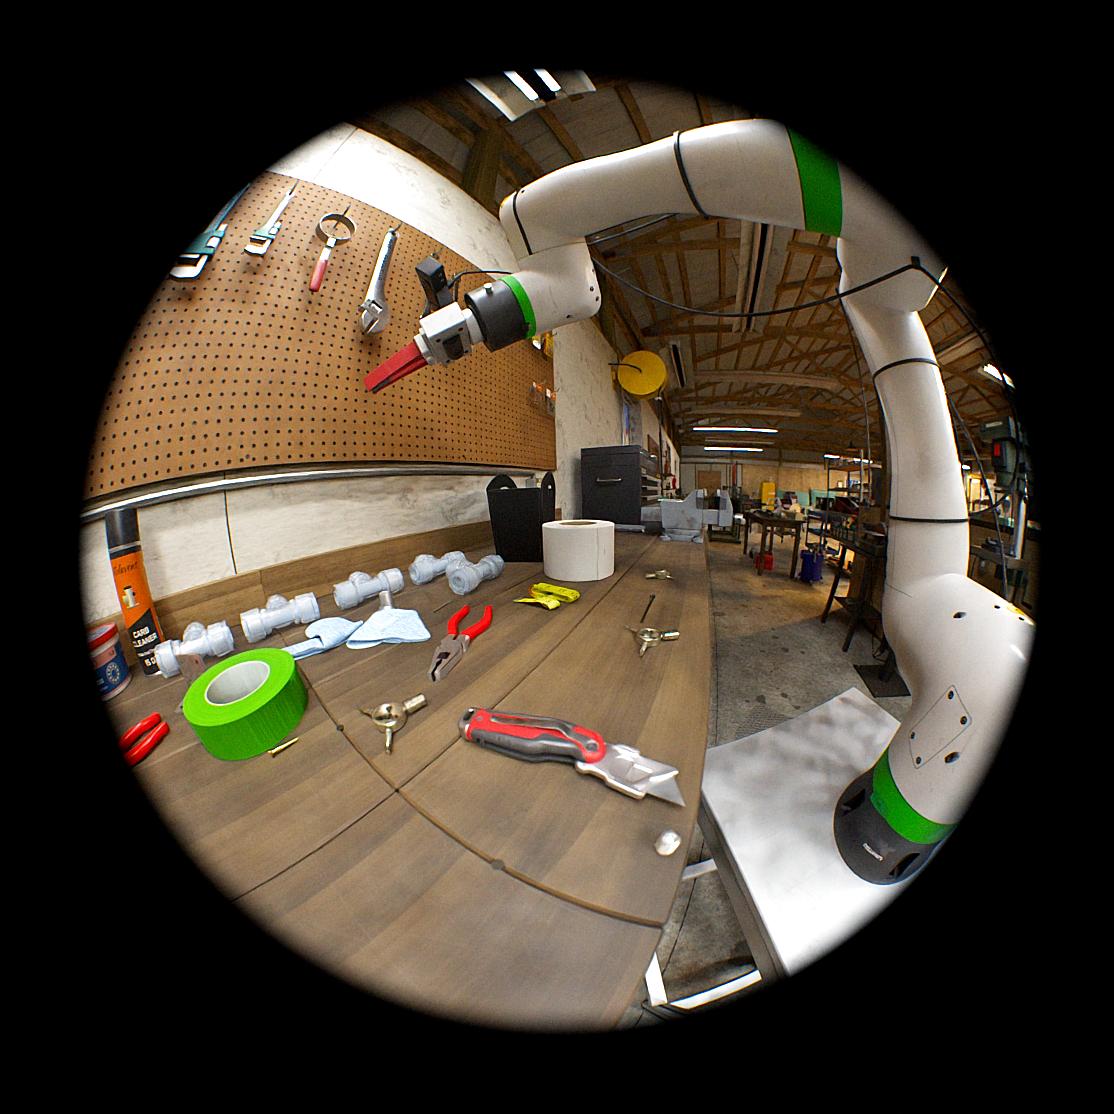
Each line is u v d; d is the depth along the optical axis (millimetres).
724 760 249
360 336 428
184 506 192
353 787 114
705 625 340
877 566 1466
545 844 100
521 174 814
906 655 126
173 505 170
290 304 254
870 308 109
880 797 75
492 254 732
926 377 88
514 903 64
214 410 202
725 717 1138
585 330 1588
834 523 3506
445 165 395
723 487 9435
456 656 279
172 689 96
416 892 60
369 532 576
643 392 2048
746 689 1305
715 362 5229
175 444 147
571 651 306
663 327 3414
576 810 122
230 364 200
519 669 273
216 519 256
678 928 268
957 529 95
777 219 82
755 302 1350
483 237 661
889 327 100
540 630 358
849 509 2717
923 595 125
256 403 276
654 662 273
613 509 1426
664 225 1570
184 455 169
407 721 188
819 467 9089
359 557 540
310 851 58
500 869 83
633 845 95
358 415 484
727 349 4396
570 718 203
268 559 361
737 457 10911
